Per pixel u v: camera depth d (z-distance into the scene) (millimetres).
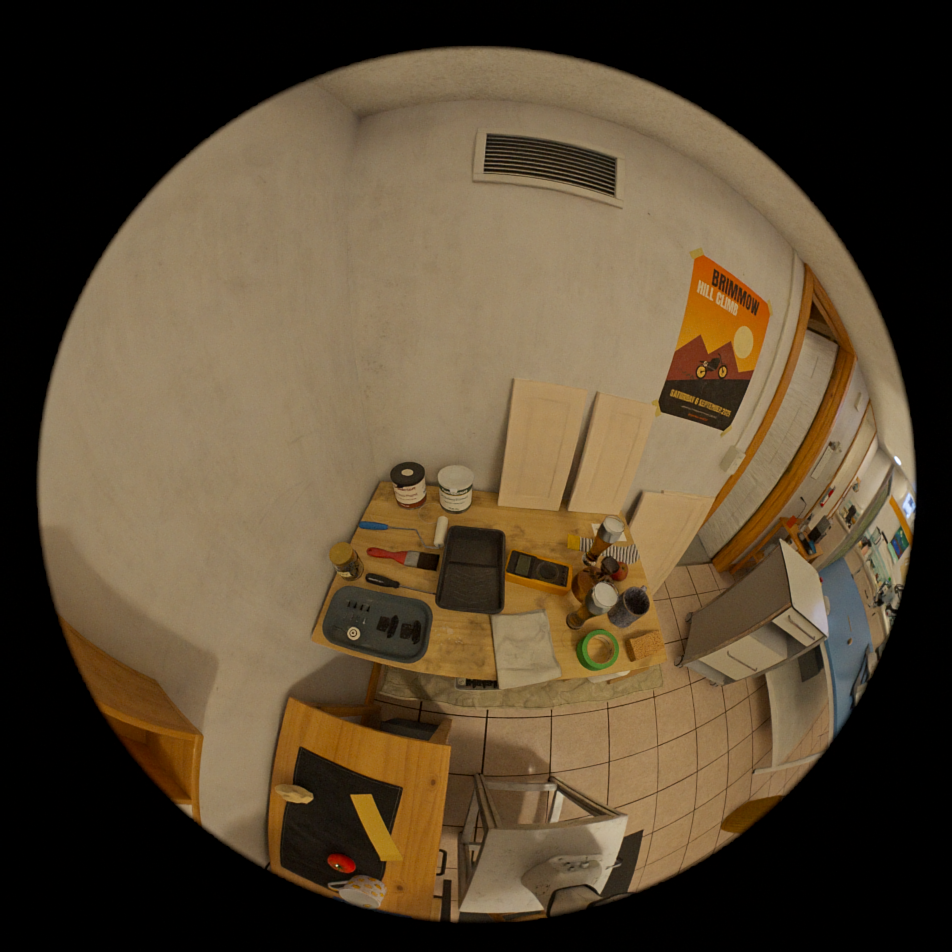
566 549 740
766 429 573
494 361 639
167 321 96
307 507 524
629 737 661
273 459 394
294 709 305
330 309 459
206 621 201
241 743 147
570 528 806
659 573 1080
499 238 409
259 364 306
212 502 248
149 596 105
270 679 312
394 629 520
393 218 367
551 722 797
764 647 445
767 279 223
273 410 372
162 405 134
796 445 685
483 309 543
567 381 654
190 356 159
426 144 202
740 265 253
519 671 457
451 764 632
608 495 816
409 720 774
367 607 556
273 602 383
